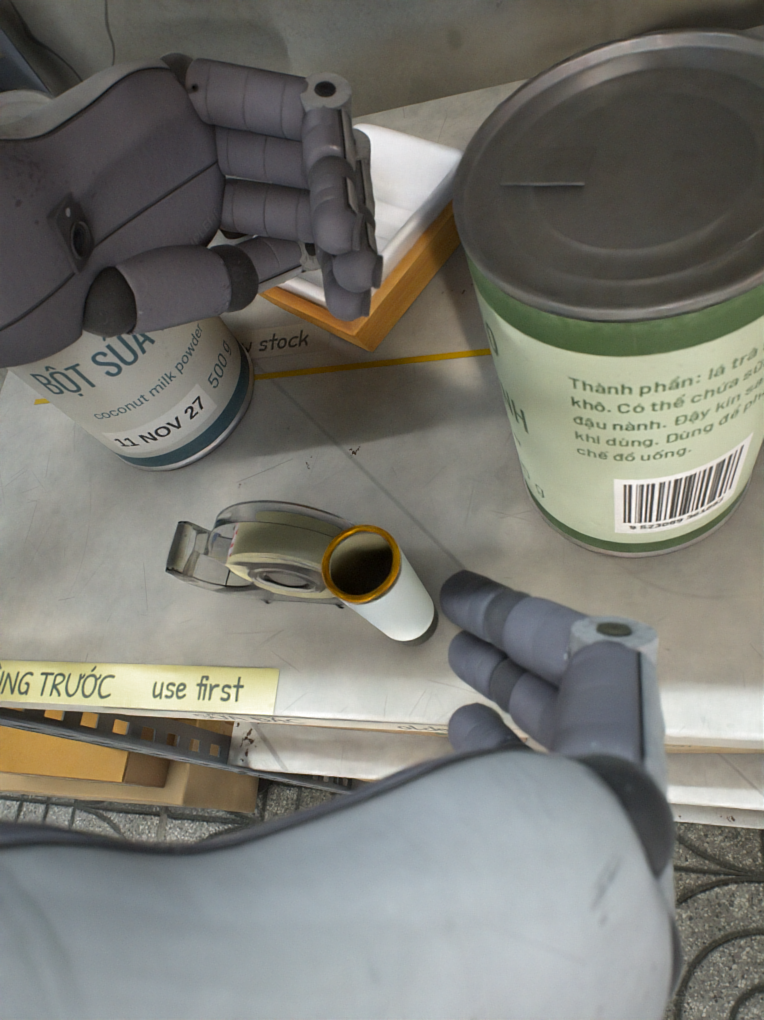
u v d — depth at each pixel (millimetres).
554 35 461
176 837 1281
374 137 408
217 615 363
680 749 599
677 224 180
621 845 85
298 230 266
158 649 366
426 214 370
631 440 224
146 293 240
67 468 439
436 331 396
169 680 356
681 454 231
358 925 68
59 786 1113
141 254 241
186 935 62
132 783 990
